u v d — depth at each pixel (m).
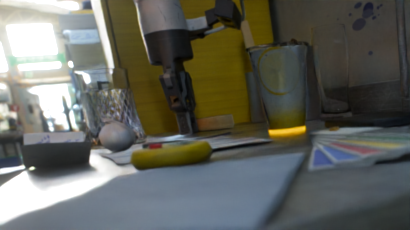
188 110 0.810
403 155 0.317
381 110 0.841
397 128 0.381
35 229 0.206
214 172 0.321
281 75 0.633
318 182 0.254
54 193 0.326
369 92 0.865
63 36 2.089
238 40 1.234
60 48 25.608
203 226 0.172
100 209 0.236
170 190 0.265
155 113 1.174
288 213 0.193
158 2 0.712
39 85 25.454
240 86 1.259
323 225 0.188
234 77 1.247
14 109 12.743
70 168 0.497
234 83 1.250
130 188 0.293
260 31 1.256
